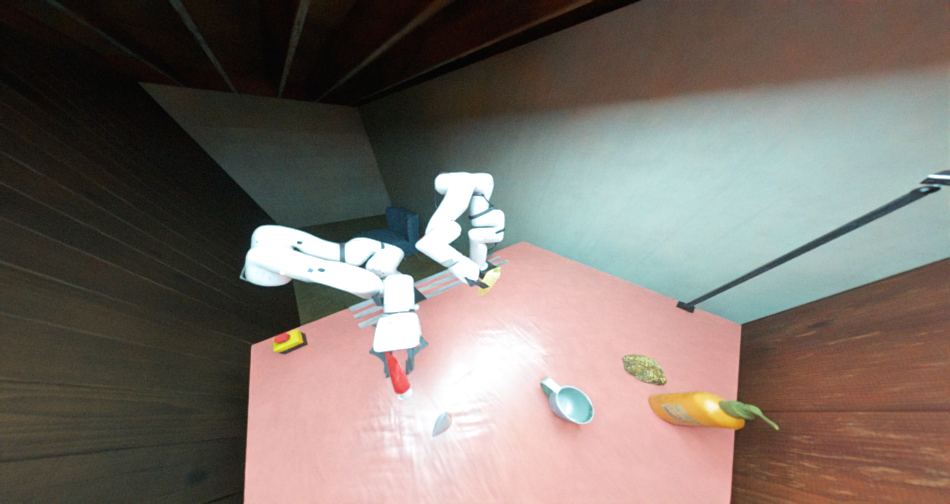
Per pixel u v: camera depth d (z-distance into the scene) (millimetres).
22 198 566
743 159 699
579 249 1387
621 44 763
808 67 544
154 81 1939
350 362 605
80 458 389
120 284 646
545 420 488
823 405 445
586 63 862
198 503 489
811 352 560
